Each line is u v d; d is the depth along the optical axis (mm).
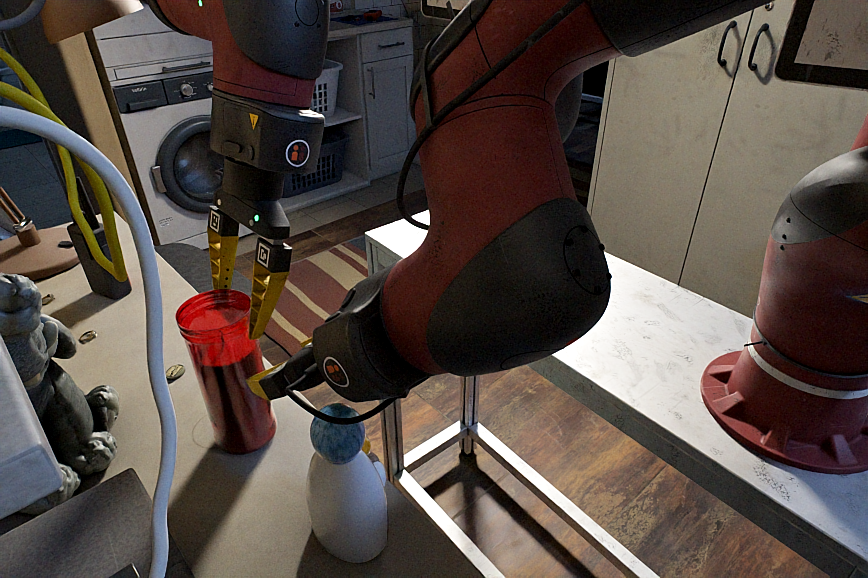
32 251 965
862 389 635
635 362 818
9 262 943
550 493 1477
